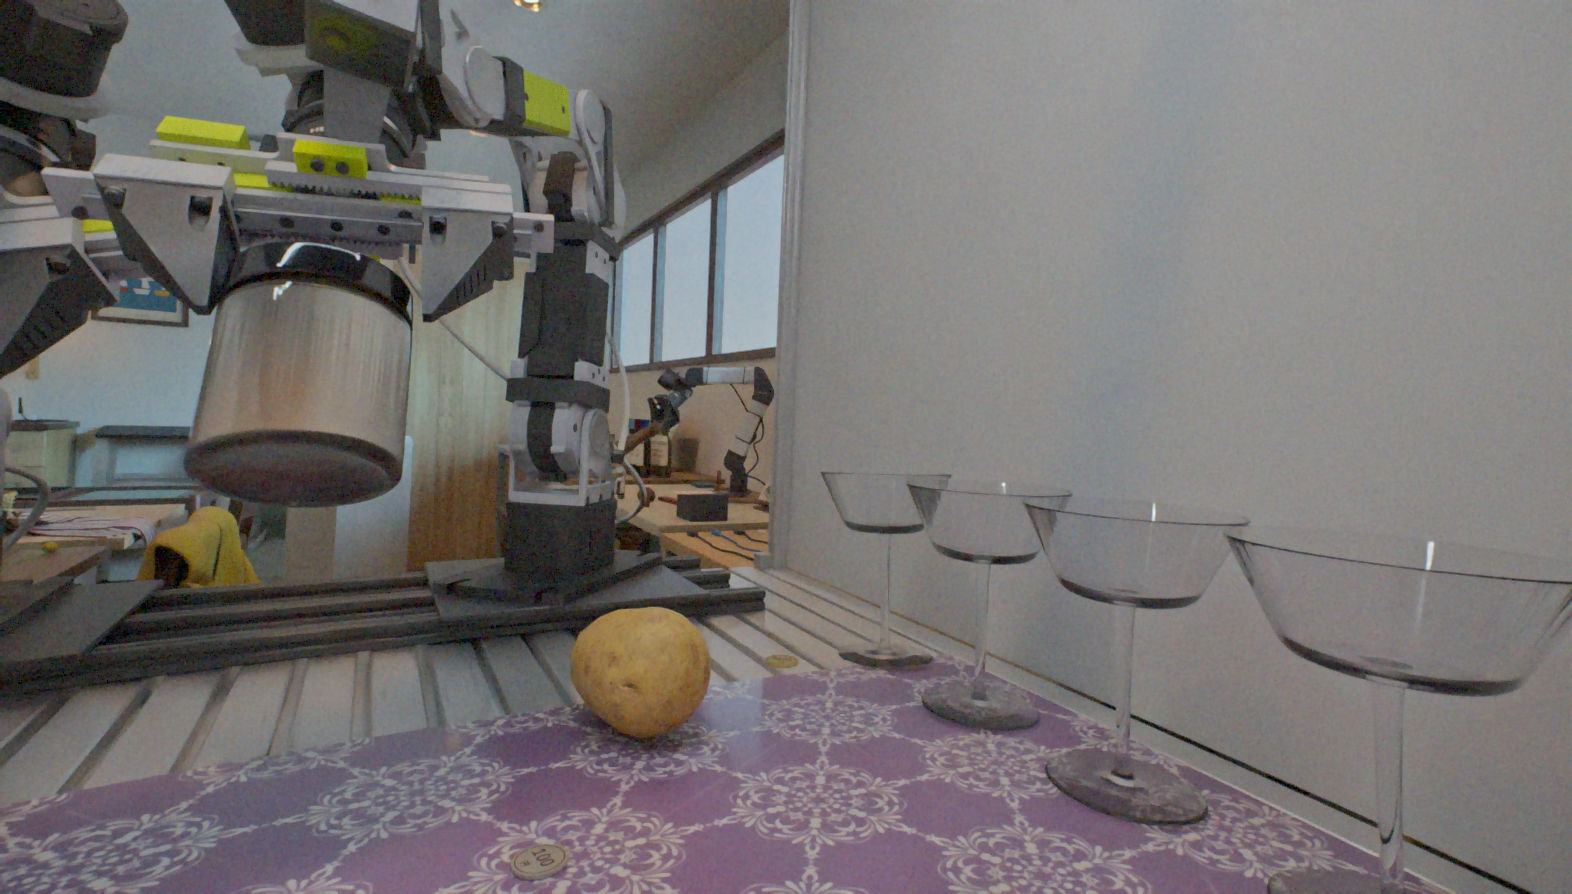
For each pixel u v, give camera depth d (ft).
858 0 2.921
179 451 14.652
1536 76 1.266
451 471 16.457
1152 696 1.758
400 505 14.242
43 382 13.893
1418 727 1.354
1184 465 1.700
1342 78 1.480
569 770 1.384
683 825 1.218
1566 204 1.227
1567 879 1.221
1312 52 1.526
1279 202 1.556
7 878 1.118
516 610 2.130
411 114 1.620
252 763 1.409
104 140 14.159
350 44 1.232
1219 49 1.681
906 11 2.652
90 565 5.868
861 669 1.973
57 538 6.519
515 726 1.562
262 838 1.182
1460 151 1.331
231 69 11.855
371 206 1.319
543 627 2.222
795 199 3.247
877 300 2.736
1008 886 1.111
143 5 10.208
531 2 9.355
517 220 1.398
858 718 1.659
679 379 8.978
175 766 1.467
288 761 1.415
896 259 2.644
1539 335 1.241
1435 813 1.339
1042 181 2.081
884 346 2.688
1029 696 1.848
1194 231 1.702
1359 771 1.424
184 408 14.663
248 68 11.762
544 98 2.084
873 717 1.669
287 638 1.953
